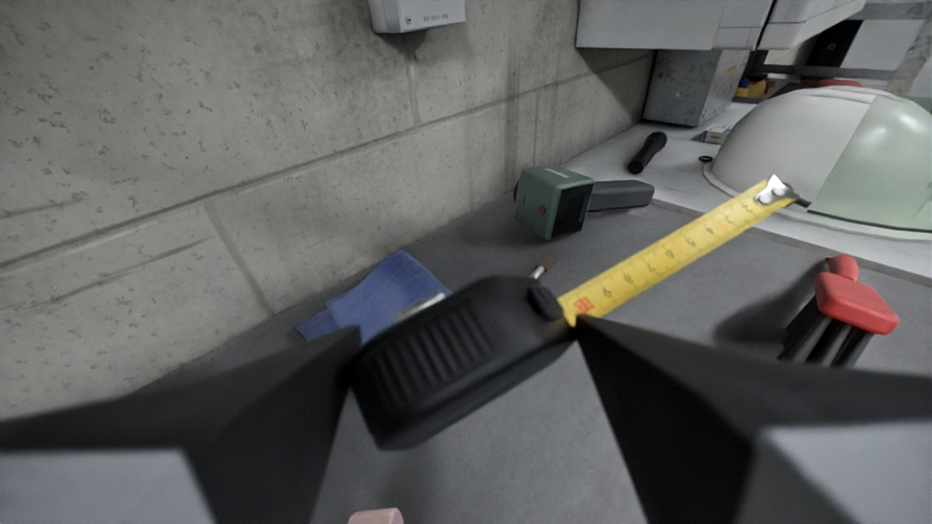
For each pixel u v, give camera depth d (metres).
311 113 0.351
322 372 0.074
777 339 0.326
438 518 0.235
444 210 0.536
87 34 0.234
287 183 0.364
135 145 0.273
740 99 0.962
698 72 0.730
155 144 0.281
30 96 0.228
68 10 0.224
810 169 0.456
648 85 0.819
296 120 0.344
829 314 0.218
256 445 0.051
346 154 0.394
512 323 0.076
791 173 0.472
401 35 0.379
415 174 0.470
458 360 0.073
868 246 0.421
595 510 0.231
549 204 0.442
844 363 0.218
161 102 0.273
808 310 0.294
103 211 0.276
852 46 1.591
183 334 0.356
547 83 0.574
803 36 0.418
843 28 1.958
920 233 0.425
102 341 0.312
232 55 0.290
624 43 0.522
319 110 0.355
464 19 0.359
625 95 0.765
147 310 0.326
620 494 0.238
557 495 0.240
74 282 0.282
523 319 0.078
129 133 0.268
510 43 0.486
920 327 0.322
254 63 0.303
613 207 0.508
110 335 0.314
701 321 0.351
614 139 0.783
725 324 0.345
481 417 0.290
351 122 0.382
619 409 0.070
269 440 0.054
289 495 0.058
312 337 0.360
